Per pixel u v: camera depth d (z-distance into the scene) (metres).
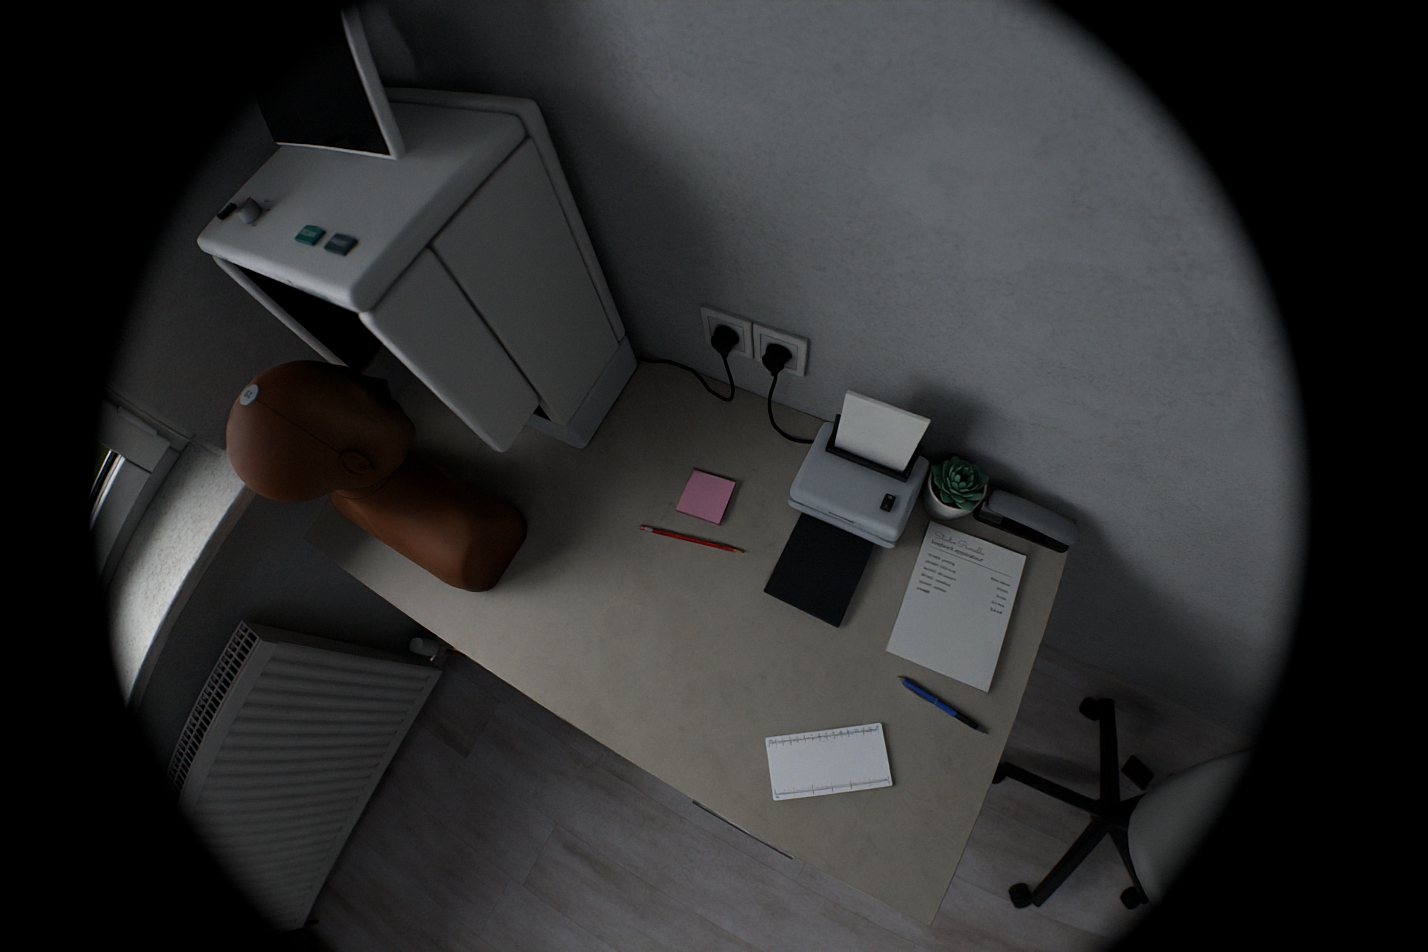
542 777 1.431
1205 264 0.365
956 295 0.540
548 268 0.650
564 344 0.743
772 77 0.426
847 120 0.430
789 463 0.869
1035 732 1.315
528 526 0.887
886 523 0.736
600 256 0.789
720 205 0.590
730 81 0.447
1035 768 1.283
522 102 0.515
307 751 1.070
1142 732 1.269
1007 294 0.505
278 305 0.655
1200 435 0.514
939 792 0.668
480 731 1.498
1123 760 1.253
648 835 1.346
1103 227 0.394
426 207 0.470
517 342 0.656
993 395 0.642
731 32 0.404
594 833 1.362
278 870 1.080
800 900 1.245
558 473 0.917
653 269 0.757
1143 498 0.651
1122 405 0.544
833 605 0.765
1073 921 1.126
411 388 1.033
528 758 1.455
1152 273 0.402
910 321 0.606
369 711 1.223
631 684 0.772
